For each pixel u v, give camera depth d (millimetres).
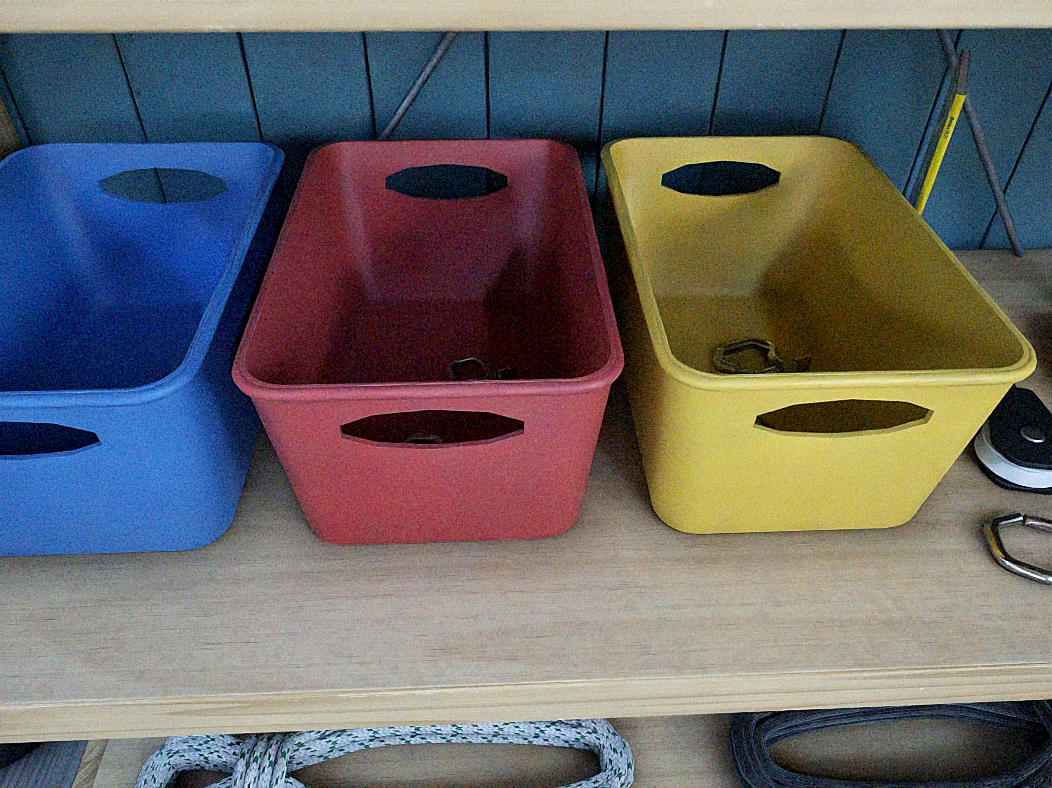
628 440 583
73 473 440
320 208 603
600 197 757
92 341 658
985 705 793
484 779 773
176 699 430
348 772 777
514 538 507
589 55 670
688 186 753
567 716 461
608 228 645
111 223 653
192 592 481
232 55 656
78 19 204
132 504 463
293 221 530
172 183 726
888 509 503
